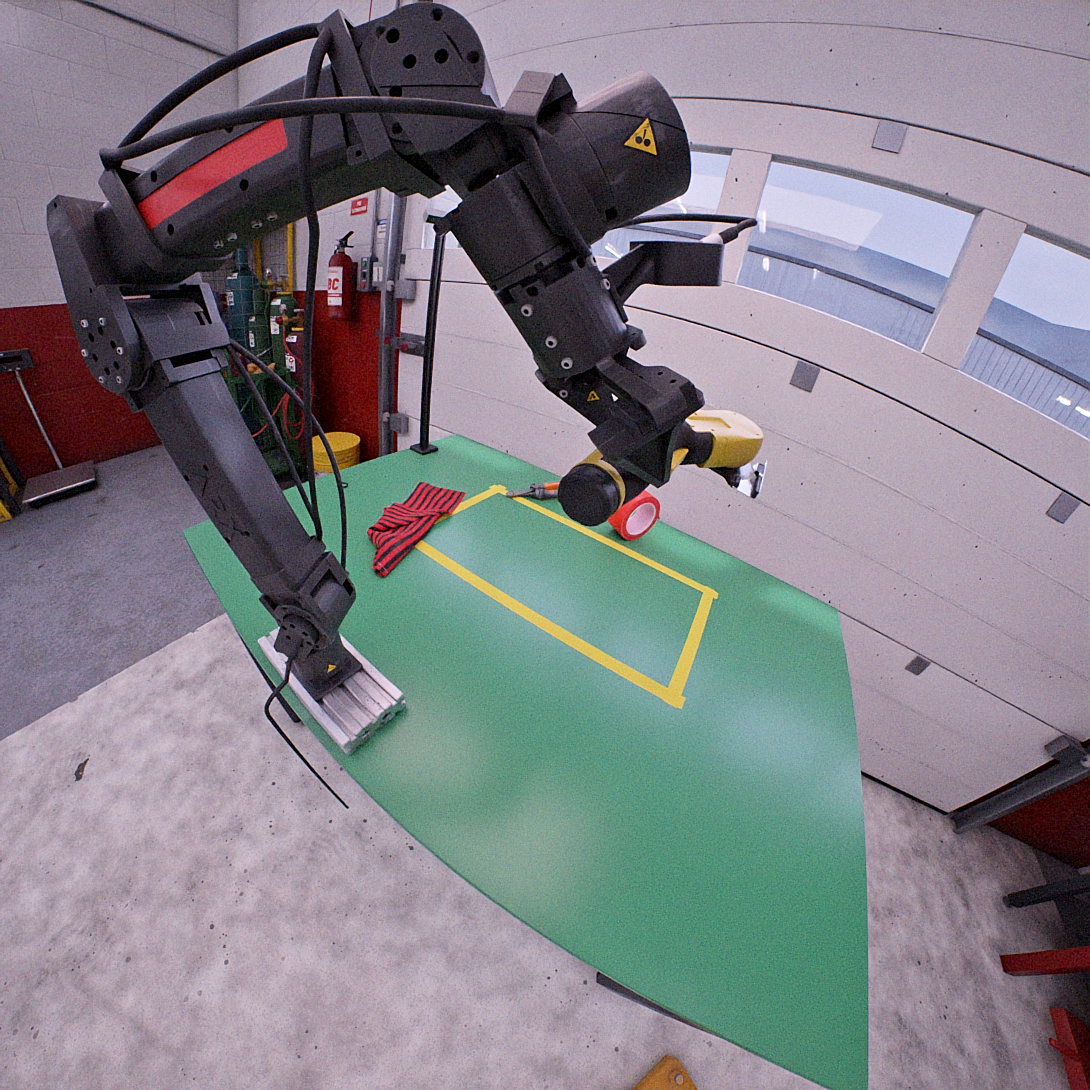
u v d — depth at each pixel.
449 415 1.431
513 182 0.114
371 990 0.453
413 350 1.381
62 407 1.406
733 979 0.193
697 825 0.320
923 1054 0.339
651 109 0.093
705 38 0.461
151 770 0.646
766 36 0.407
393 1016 0.423
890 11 0.280
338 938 0.518
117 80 0.817
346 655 0.374
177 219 0.111
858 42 0.337
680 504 1.083
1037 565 0.545
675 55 0.509
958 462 0.603
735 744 0.412
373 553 0.593
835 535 0.854
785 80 0.443
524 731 0.393
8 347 1.027
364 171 0.117
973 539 0.632
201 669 0.945
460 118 0.094
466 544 0.667
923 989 0.452
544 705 0.427
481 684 0.435
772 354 0.769
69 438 1.508
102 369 0.139
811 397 0.759
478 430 1.383
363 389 1.758
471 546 0.665
